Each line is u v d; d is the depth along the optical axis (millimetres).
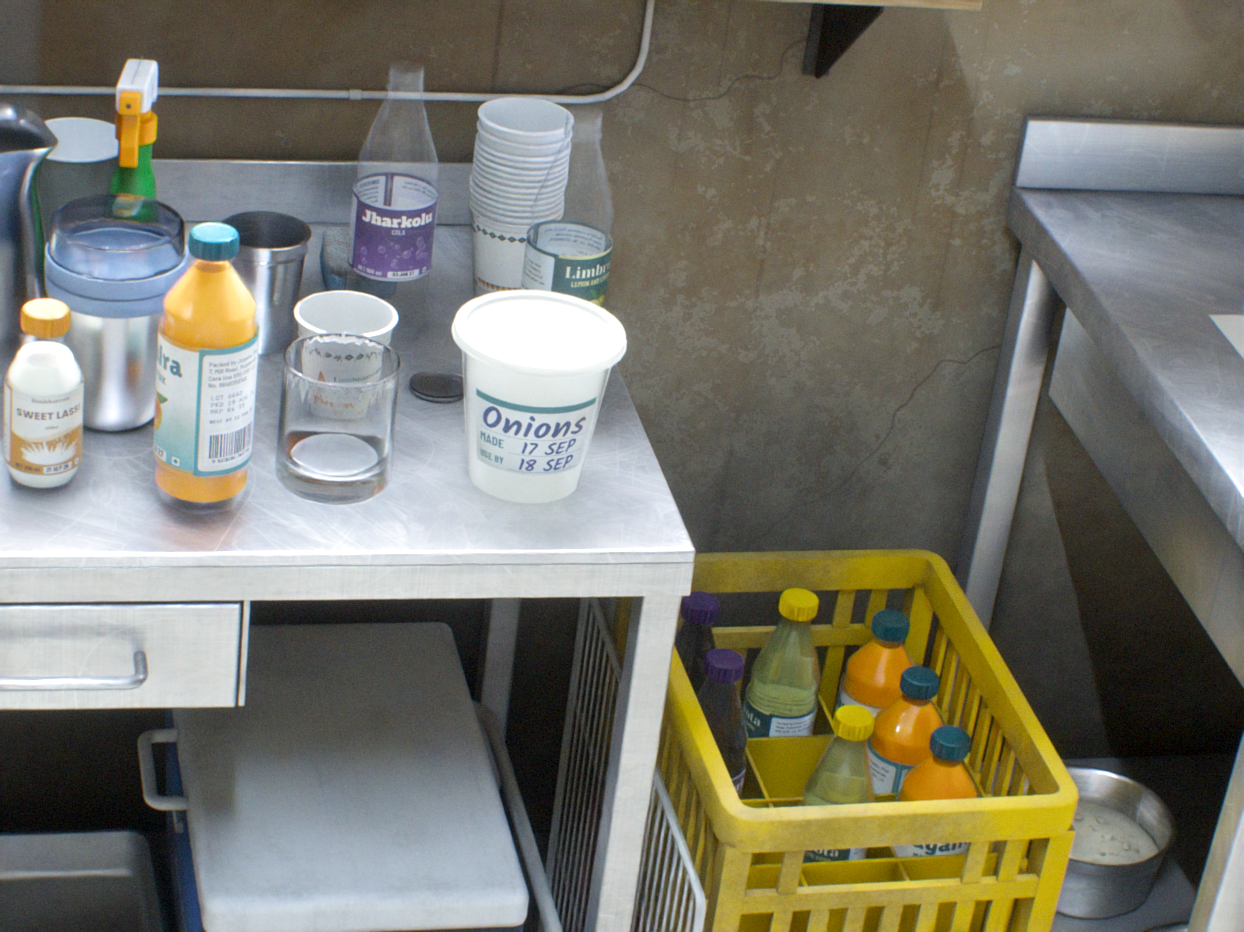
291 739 2496
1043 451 2832
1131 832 2841
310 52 2463
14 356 2198
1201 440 2255
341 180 2512
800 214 2640
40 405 2037
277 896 2305
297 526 2080
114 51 2426
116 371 2119
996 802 2343
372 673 2600
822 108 2588
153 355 2127
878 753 2587
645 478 2199
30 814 2819
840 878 2482
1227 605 2295
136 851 2749
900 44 2570
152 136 2244
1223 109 2670
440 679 2604
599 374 2101
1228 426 2277
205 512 2082
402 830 2401
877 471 2805
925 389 2766
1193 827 2928
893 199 2651
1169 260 2548
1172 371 2352
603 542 2109
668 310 2666
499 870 2368
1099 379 2555
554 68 2516
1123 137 2644
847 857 2492
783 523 2815
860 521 2832
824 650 2905
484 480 2146
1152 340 2399
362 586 2073
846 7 2471
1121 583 2937
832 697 2748
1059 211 2614
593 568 2104
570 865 2786
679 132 2573
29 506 2062
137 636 2060
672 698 2443
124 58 2431
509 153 2326
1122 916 2784
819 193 2633
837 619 2700
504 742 2728
